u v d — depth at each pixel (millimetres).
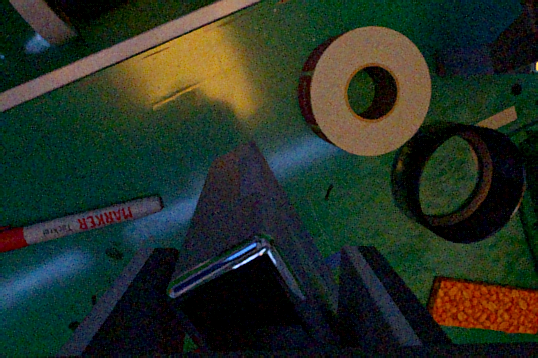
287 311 78
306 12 359
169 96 351
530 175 410
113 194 359
